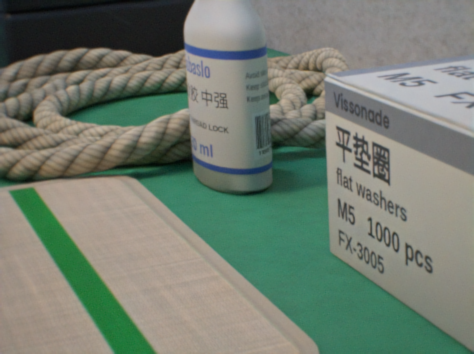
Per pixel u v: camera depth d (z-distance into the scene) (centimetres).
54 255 33.7
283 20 76.7
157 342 27.3
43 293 30.8
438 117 26.4
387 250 29.8
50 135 43.9
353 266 32.0
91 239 35.0
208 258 32.8
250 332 27.6
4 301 30.3
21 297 30.5
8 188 40.9
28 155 41.9
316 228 35.7
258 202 38.6
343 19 69.0
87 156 41.4
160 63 57.9
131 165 44.1
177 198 39.5
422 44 61.3
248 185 39.3
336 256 33.1
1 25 57.7
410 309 29.1
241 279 31.1
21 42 57.4
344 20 68.9
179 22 60.9
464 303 26.4
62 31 58.2
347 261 32.3
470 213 25.5
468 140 25.1
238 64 38.0
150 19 60.1
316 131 43.7
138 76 56.3
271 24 78.6
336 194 32.3
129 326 28.3
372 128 29.5
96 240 34.8
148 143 41.9
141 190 39.9
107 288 30.9
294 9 74.9
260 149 39.0
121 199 38.9
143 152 41.9
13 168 42.0
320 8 71.5
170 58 57.8
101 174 42.1
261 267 32.5
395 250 29.3
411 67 32.1
